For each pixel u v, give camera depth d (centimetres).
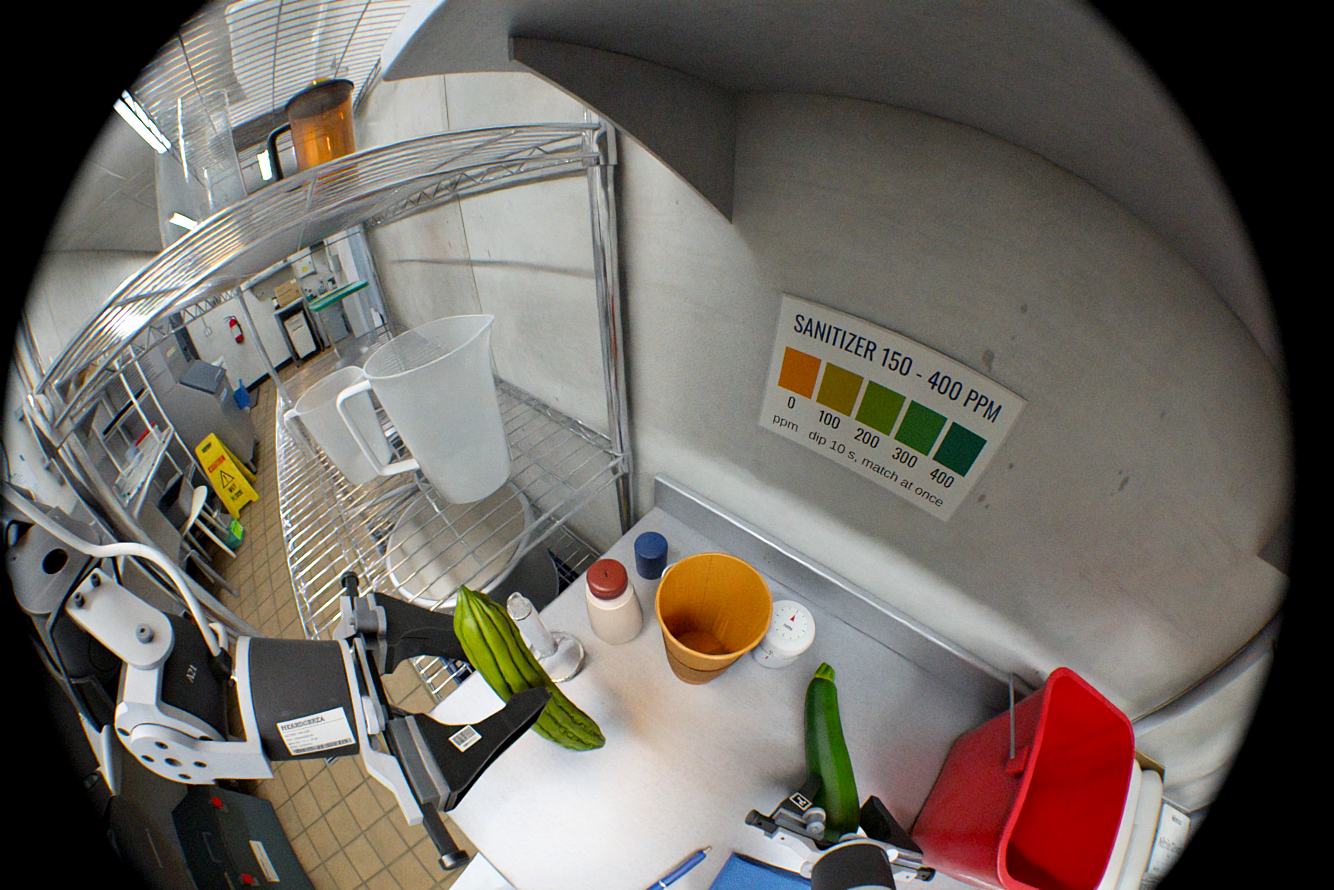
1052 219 8.5
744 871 19.8
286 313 320.8
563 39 7.5
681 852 22.4
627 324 37.7
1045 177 7.2
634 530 49.6
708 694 34.2
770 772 27.7
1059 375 13.0
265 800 50.1
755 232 23.1
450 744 11.7
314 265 322.5
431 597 49.9
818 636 37.9
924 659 32.2
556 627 39.8
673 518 50.9
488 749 12.6
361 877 46.7
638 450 50.1
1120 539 12.0
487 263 47.8
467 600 16.6
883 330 20.9
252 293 260.3
